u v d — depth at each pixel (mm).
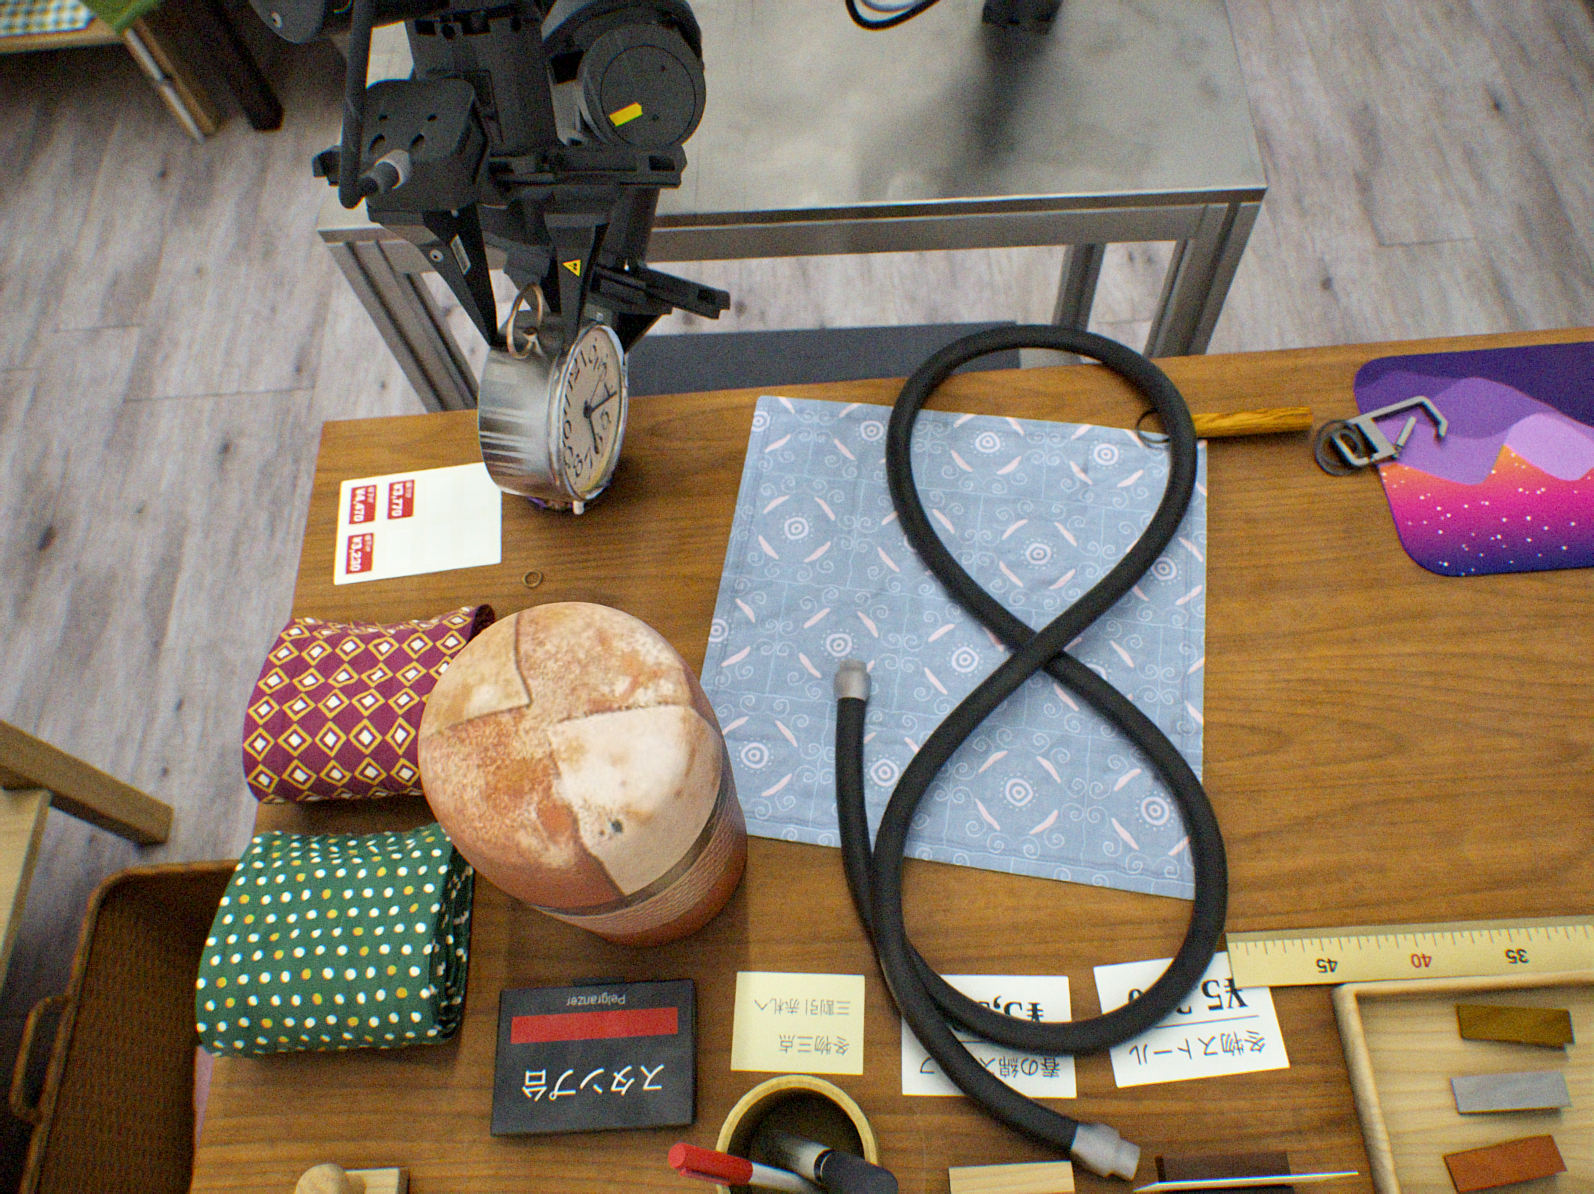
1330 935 627
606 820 466
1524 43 1959
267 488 1710
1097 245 1384
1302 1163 583
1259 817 660
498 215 598
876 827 670
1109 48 893
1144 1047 610
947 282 1805
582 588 752
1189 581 727
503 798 469
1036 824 665
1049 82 880
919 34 912
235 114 2070
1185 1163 568
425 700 656
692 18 596
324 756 651
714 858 568
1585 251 1758
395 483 796
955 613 727
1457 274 1753
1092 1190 583
